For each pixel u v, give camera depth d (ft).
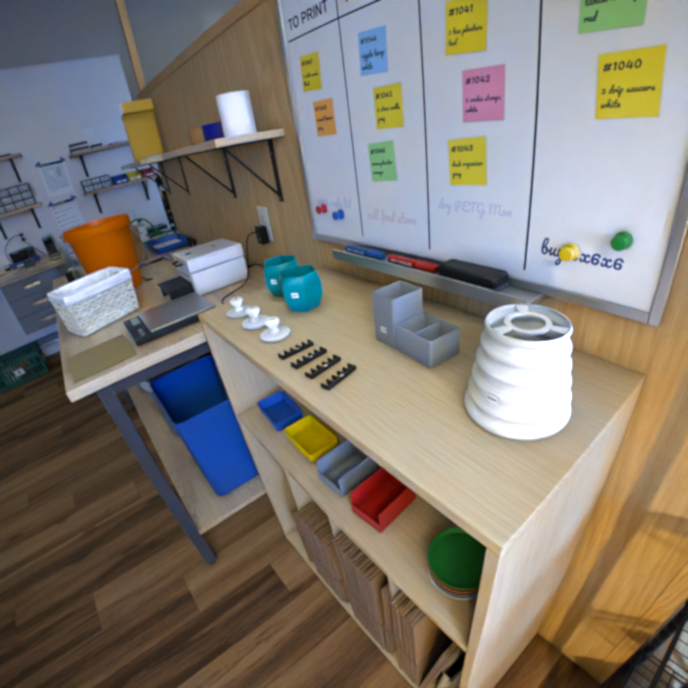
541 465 1.427
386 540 2.381
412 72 1.968
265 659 3.676
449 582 1.980
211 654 3.743
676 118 1.220
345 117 2.514
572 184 1.638
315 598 4.187
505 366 1.458
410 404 1.820
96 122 9.162
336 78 2.400
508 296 1.941
